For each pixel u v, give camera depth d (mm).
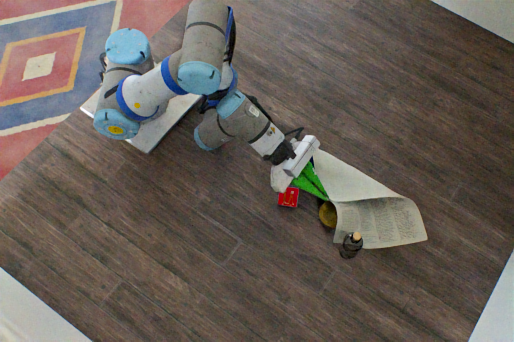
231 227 1147
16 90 2284
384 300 1092
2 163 2127
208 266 1106
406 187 1211
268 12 1426
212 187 1187
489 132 1289
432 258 1138
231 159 1221
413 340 1059
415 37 1412
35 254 1100
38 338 359
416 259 1135
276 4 1440
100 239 1121
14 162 2131
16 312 417
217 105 1046
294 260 1121
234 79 1118
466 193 1211
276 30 1399
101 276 1086
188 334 1043
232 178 1200
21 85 2297
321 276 1108
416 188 1211
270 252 1126
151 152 1219
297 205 1178
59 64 2356
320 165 1183
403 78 1349
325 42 1389
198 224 1147
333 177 1173
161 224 1142
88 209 1150
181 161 1213
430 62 1376
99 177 1185
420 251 1144
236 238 1137
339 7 1446
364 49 1385
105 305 1060
